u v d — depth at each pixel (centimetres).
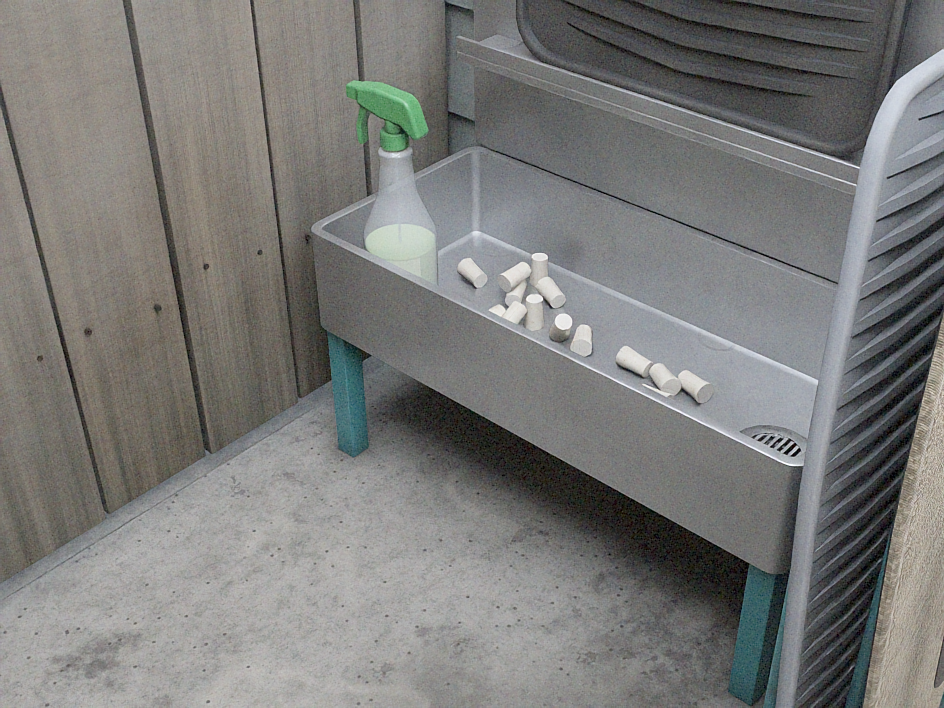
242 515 152.9
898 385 92.9
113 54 124.1
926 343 96.4
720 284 141.8
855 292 79.3
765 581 118.0
